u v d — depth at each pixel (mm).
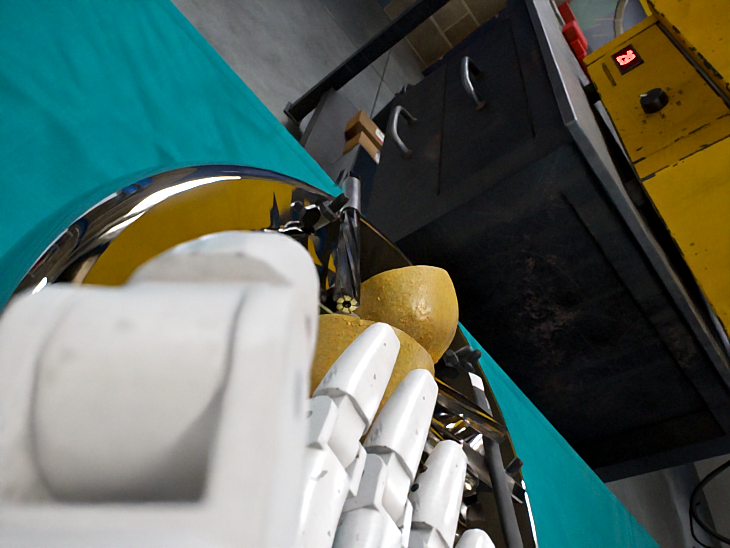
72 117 212
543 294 746
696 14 645
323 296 200
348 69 1706
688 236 593
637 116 634
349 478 100
